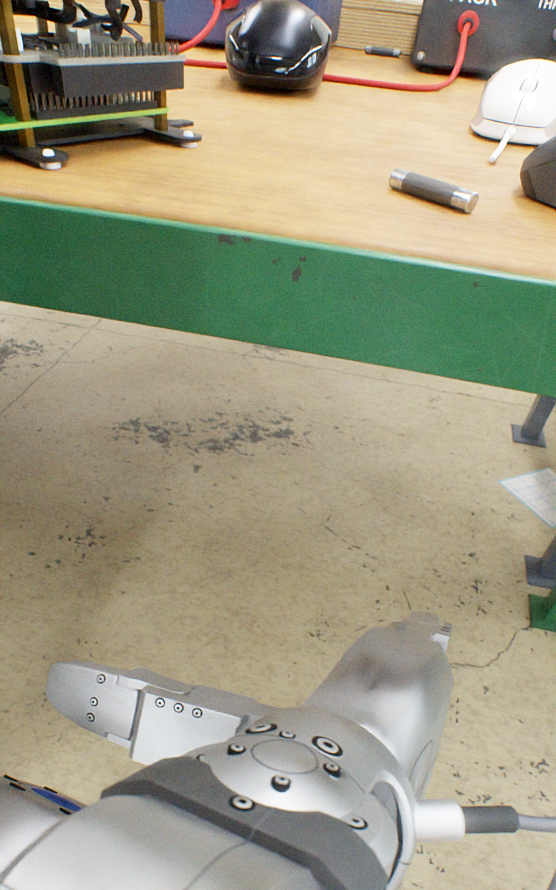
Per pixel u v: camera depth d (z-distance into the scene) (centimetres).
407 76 44.0
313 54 31.5
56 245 18.0
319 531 135.5
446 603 122.8
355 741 15.7
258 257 16.9
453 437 166.6
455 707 105.5
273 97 32.6
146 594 119.1
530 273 15.9
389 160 23.5
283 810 12.2
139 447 153.2
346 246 16.5
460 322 16.9
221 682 106.0
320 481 148.4
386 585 125.2
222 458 152.2
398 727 18.0
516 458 161.6
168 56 20.4
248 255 16.9
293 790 12.7
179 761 13.5
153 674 22.1
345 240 16.4
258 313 18.1
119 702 21.2
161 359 186.3
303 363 190.7
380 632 23.2
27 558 123.6
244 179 19.9
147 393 171.7
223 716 19.7
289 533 134.4
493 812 15.9
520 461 160.7
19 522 130.9
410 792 15.9
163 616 115.5
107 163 20.2
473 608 122.3
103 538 129.2
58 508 135.0
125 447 152.8
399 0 53.1
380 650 21.2
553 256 16.5
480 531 139.3
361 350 18.2
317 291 17.2
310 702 19.0
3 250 18.5
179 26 46.6
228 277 17.5
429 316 16.9
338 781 13.5
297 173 21.0
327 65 45.3
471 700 106.8
